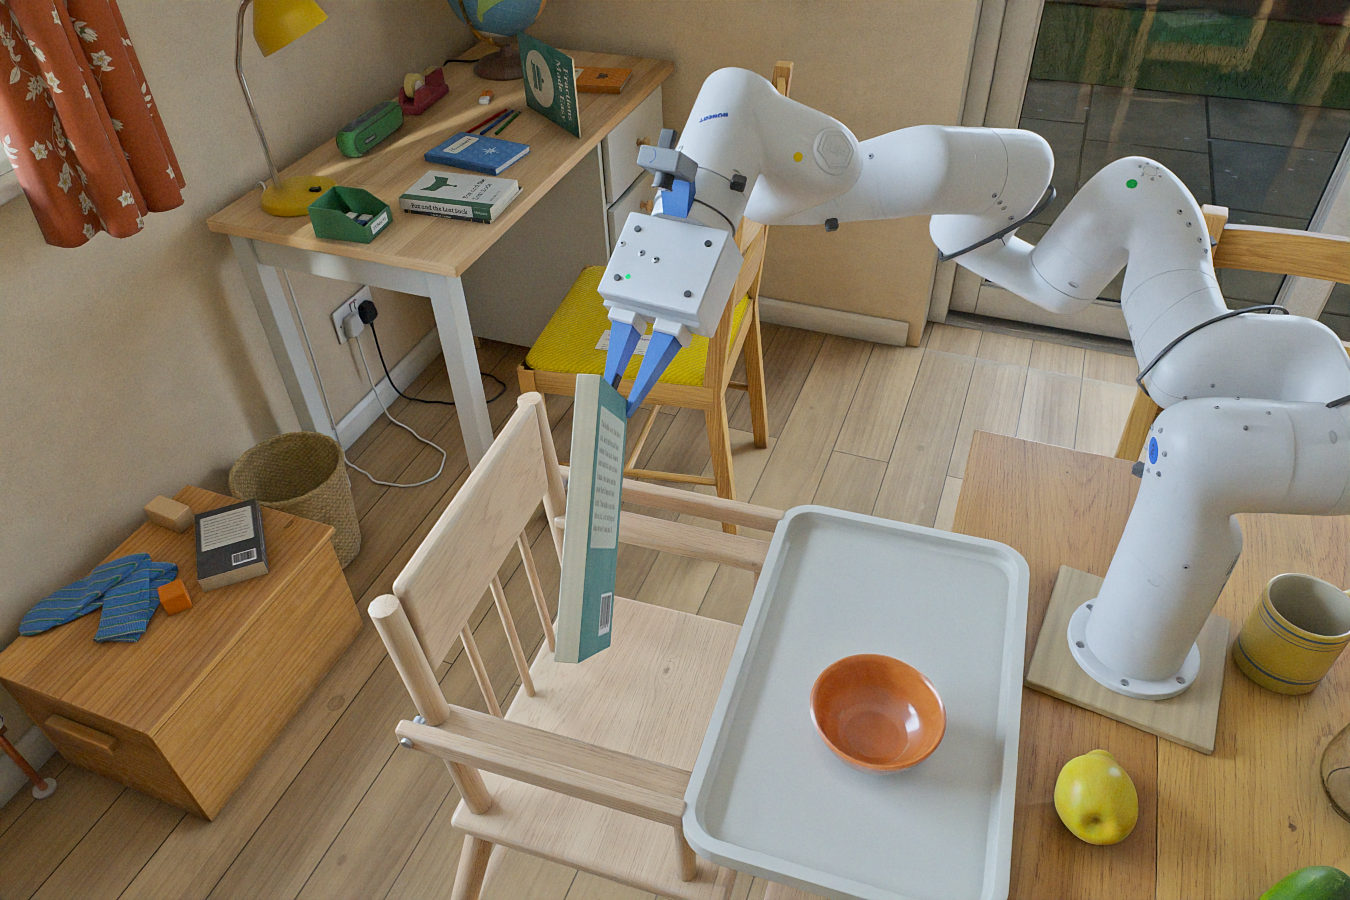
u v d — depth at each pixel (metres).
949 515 2.191
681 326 0.772
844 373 2.609
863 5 2.173
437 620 0.913
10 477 1.603
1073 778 0.824
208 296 1.916
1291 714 0.930
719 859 0.815
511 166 1.949
